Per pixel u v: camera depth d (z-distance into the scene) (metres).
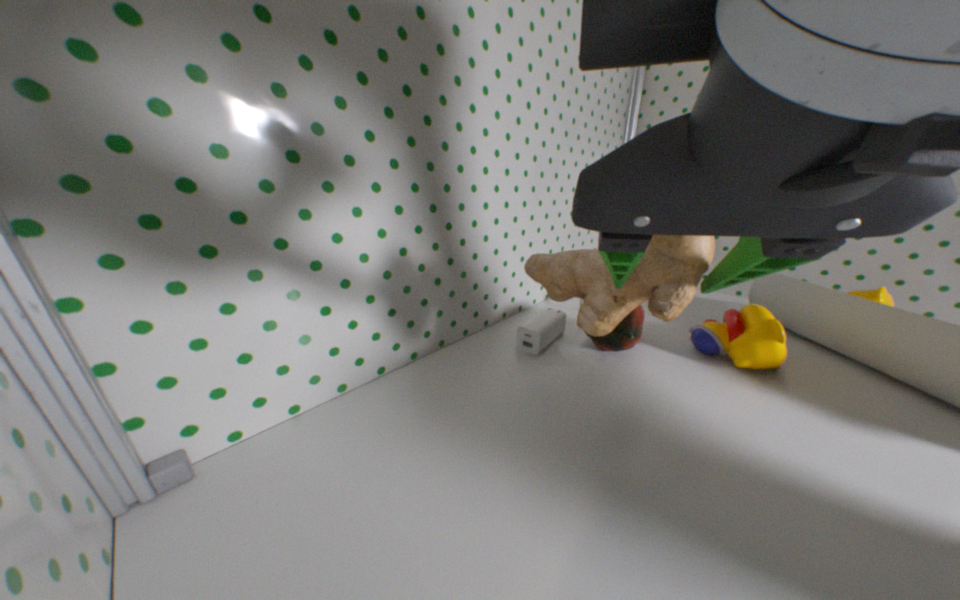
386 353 0.349
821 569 0.179
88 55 0.161
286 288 0.257
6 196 0.154
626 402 0.316
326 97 0.245
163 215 0.195
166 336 0.210
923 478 0.238
